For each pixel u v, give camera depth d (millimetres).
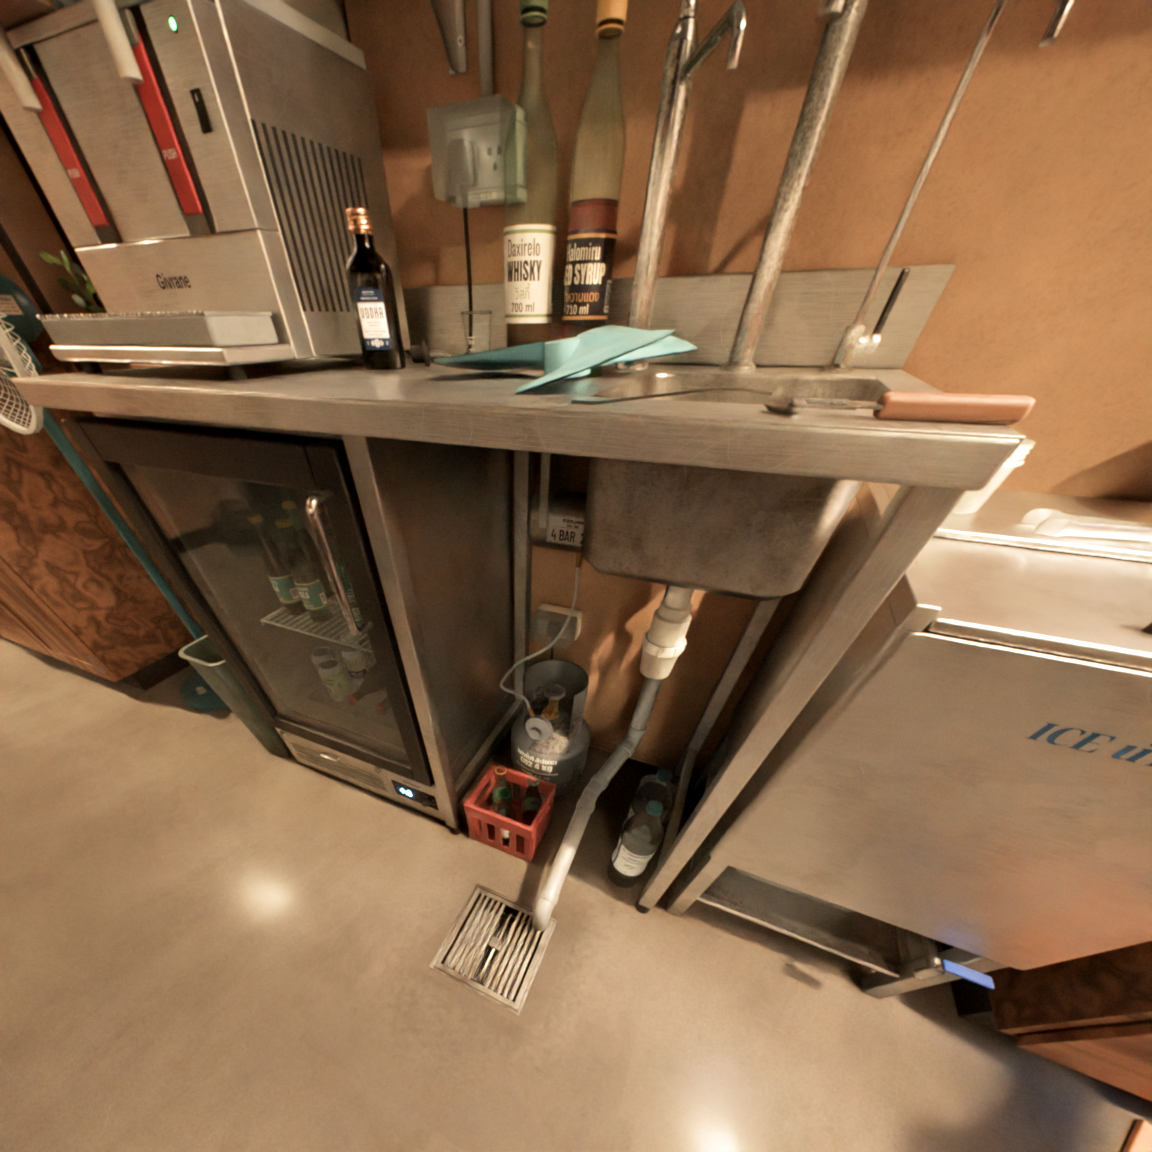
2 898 1024
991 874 515
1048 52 391
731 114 480
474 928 1042
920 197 467
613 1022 832
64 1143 716
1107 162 413
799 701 442
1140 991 585
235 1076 778
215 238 504
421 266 691
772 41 441
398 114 585
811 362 577
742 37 354
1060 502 540
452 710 938
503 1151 704
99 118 468
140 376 582
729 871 934
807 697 435
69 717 1493
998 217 456
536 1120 731
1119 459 535
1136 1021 601
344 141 530
